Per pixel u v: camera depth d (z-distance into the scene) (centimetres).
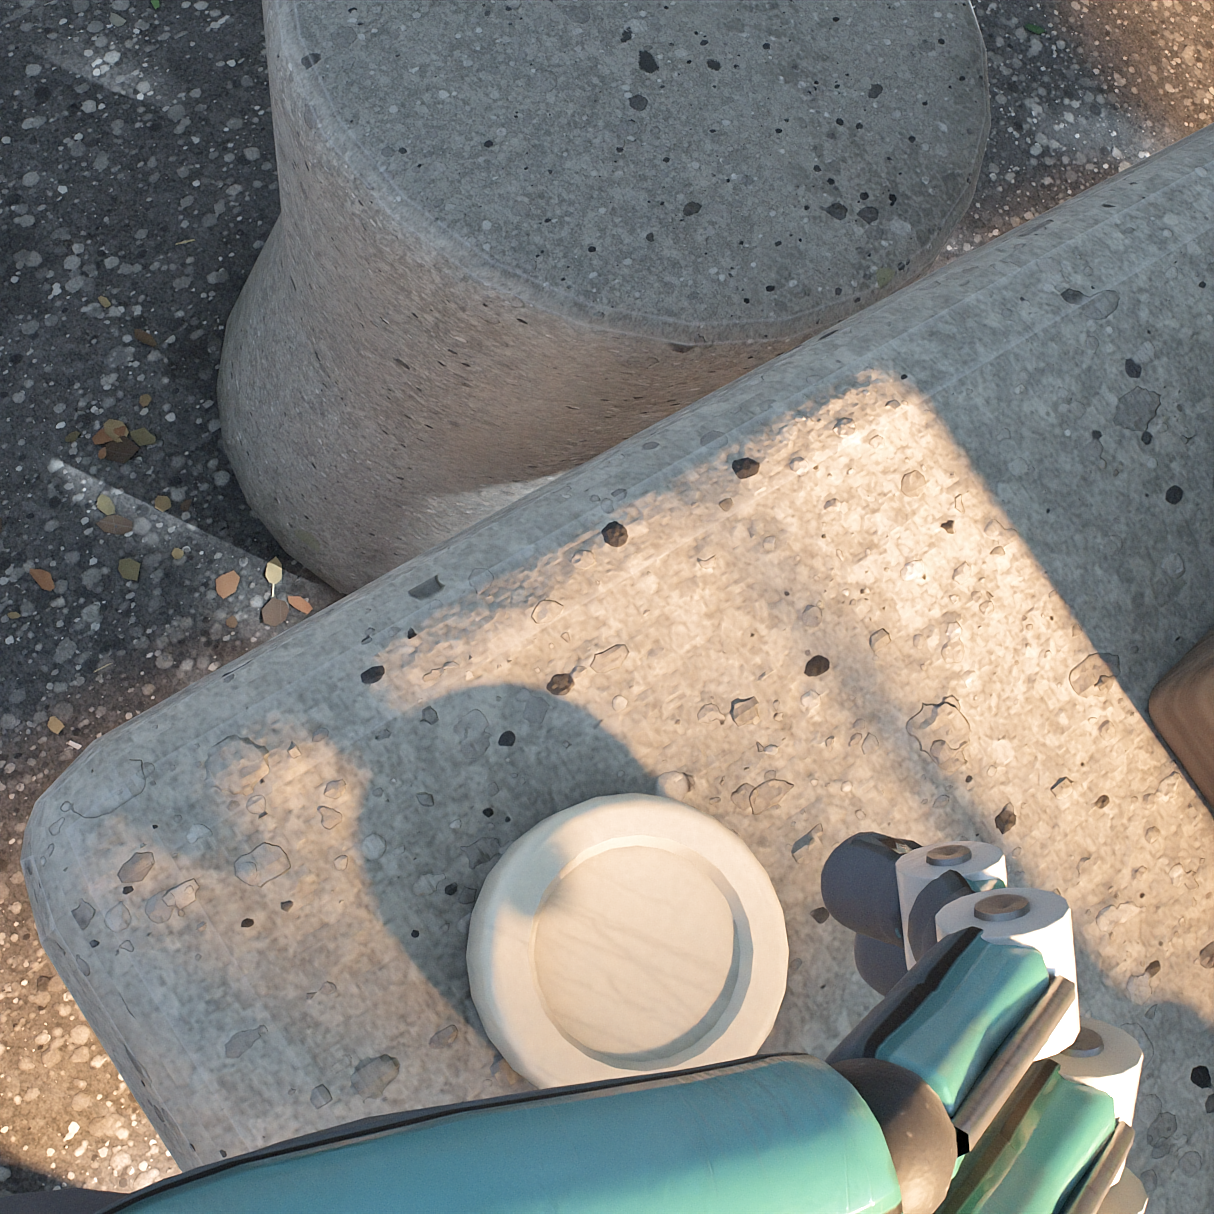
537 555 18.9
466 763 17.7
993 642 20.2
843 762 19.1
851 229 58.1
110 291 94.4
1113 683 20.6
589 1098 7.3
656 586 19.0
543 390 61.5
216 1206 6.4
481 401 65.4
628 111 56.5
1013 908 9.8
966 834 19.3
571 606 18.6
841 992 18.3
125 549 90.5
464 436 71.4
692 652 18.9
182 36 100.4
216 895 16.5
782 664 19.2
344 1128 7.1
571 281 54.0
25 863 17.3
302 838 16.9
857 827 18.9
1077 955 19.4
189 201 97.5
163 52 99.7
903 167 59.6
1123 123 123.6
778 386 20.8
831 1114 7.3
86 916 16.4
